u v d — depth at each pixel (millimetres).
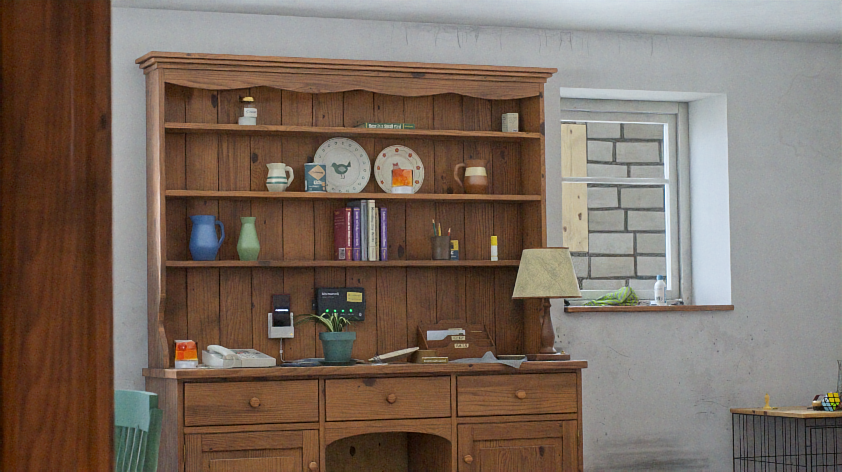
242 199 7239
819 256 8289
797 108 8282
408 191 7343
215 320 7194
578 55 7882
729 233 8121
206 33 7272
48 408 1722
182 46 7234
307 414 6848
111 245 1772
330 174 7379
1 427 1711
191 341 6929
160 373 6841
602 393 7851
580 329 7826
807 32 8029
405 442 7469
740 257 8136
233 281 7229
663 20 7651
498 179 7675
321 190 7235
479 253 7627
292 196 7148
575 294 7284
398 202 7503
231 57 7032
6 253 1716
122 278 7103
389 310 7467
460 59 7676
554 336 7344
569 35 7871
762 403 8143
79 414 1737
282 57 7108
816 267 8281
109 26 1782
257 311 7259
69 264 1736
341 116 7428
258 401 6745
